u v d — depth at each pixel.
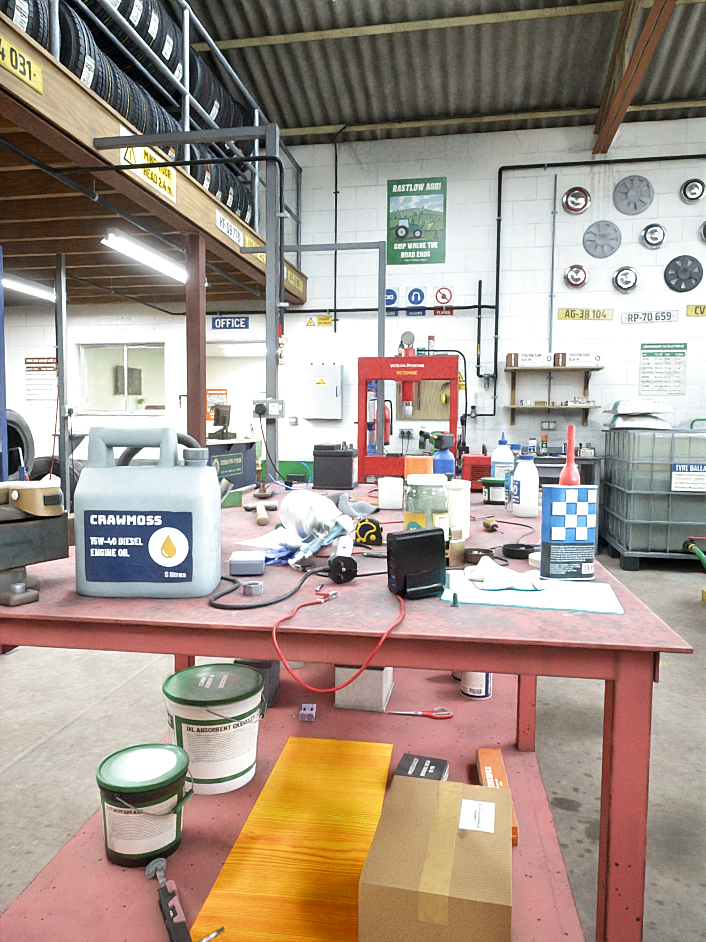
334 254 6.898
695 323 6.318
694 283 6.280
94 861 1.442
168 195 3.887
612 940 0.886
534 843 1.519
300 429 7.087
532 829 1.572
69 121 2.955
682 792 2.104
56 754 2.307
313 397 6.911
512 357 6.277
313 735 2.037
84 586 1.027
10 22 2.558
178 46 4.621
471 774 1.818
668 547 5.329
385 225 6.784
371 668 2.205
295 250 4.972
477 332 6.633
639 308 6.399
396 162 6.723
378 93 6.210
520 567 1.280
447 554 1.280
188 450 1.049
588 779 2.177
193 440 1.381
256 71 6.017
